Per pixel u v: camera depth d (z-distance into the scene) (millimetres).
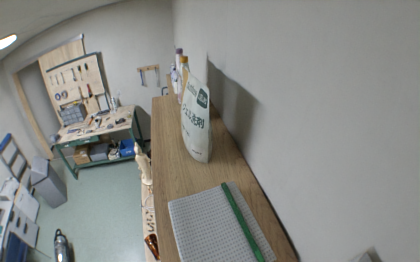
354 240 129
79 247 1467
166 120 590
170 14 1996
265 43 273
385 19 67
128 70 2273
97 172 2489
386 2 57
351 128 141
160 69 2437
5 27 331
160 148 481
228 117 541
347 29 115
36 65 2177
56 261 1017
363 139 126
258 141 371
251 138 404
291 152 260
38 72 2287
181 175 409
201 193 338
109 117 2250
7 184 1111
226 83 507
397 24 56
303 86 209
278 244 272
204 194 337
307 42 180
